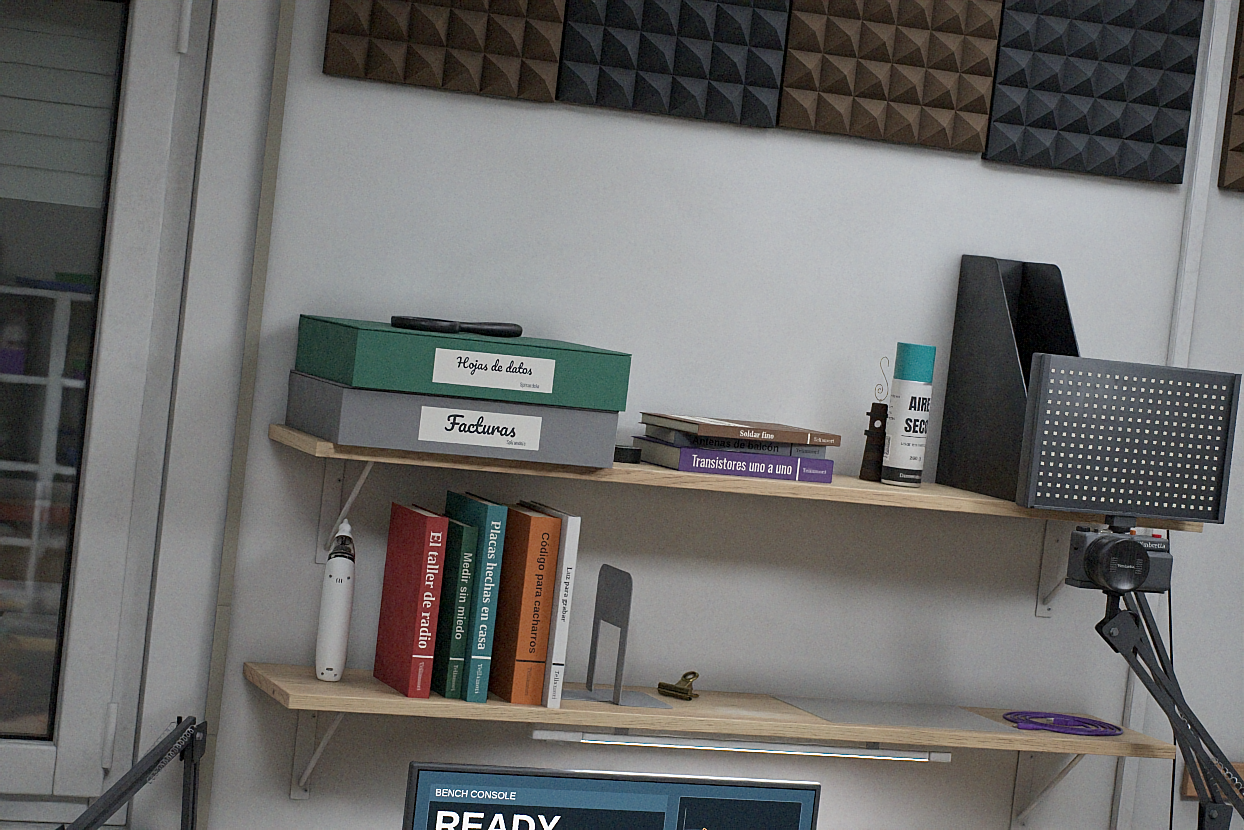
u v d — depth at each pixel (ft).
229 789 12.880
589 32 13.025
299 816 12.992
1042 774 14.169
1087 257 14.021
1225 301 14.282
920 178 13.708
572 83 13.017
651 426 13.183
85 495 12.585
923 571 13.877
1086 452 12.970
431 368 12.086
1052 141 13.794
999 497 13.264
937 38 13.583
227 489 12.769
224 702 12.841
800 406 13.606
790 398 13.586
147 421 12.715
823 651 13.744
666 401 13.391
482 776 12.419
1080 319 14.036
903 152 13.669
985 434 13.436
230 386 12.736
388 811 13.123
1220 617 14.416
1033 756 14.134
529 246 13.121
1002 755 14.091
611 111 13.193
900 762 13.919
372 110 12.840
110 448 12.600
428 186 12.949
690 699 13.186
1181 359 14.170
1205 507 13.185
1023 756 14.117
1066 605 14.136
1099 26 13.859
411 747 13.133
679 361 13.395
